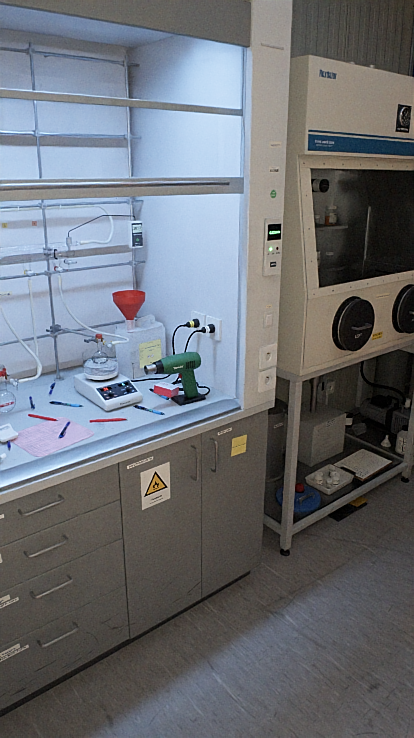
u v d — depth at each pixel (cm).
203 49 188.4
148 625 206.8
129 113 232.2
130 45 214.7
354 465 318.0
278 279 197.4
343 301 235.3
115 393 206.1
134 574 194.9
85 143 224.9
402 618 225.3
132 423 193.2
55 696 190.2
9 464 165.5
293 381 233.9
